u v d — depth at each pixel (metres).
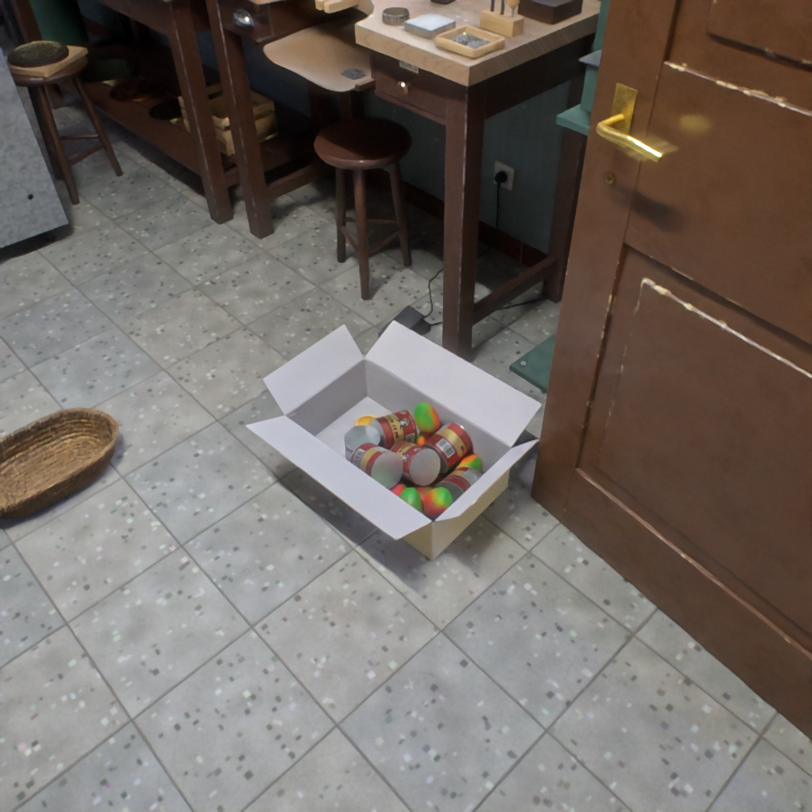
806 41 0.899
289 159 2.956
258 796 1.431
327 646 1.641
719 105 1.021
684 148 1.094
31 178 2.576
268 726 1.521
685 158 1.101
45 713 1.550
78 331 2.429
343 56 2.158
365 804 1.414
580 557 1.788
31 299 2.556
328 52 2.148
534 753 1.473
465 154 1.757
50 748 1.500
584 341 1.466
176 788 1.444
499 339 2.357
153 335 2.406
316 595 1.731
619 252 1.287
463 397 1.923
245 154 2.545
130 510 1.914
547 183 2.368
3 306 2.531
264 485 1.963
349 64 2.139
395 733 1.506
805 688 1.416
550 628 1.660
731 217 1.084
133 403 2.189
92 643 1.658
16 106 2.424
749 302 1.126
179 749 1.493
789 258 1.041
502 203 2.562
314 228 2.833
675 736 1.490
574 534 1.834
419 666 1.604
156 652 1.640
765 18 0.924
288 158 2.950
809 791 1.414
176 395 2.208
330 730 1.516
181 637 1.663
